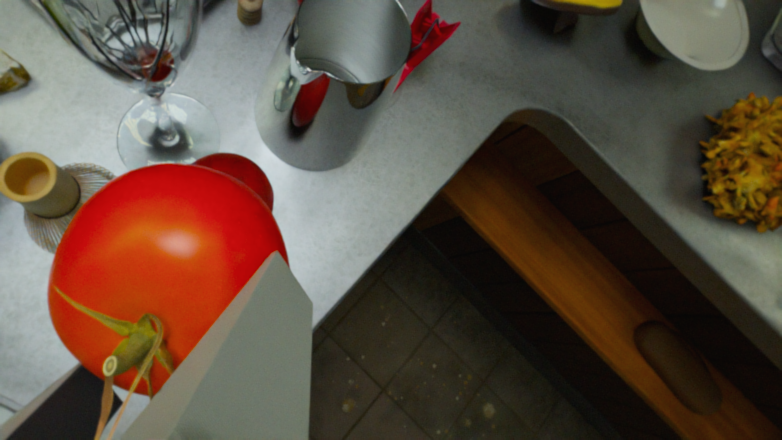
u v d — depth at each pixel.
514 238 0.808
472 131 0.466
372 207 0.424
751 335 0.524
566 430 1.417
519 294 1.180
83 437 0.116
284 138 0.379
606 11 0.461
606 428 1.373
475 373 1.395
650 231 0.520
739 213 0.498
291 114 0.345
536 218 0.827
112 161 0.381
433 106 0.462
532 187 0.839
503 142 0.822
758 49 0.587
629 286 0.839
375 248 0.416
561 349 1.227
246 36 0.434
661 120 0.526
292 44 0.287
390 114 0.449
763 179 0.482
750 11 0.600
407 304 1.396
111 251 0.106
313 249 0.403
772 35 0.571
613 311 0.820
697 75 0.554
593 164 0.510
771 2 0.612
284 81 0.326
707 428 0.810
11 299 0.344
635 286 0.844
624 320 0.821
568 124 0.497
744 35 0.515
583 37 0.527
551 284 0.804
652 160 0.510
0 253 0.349
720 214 0.503
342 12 0.358
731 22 0.526
